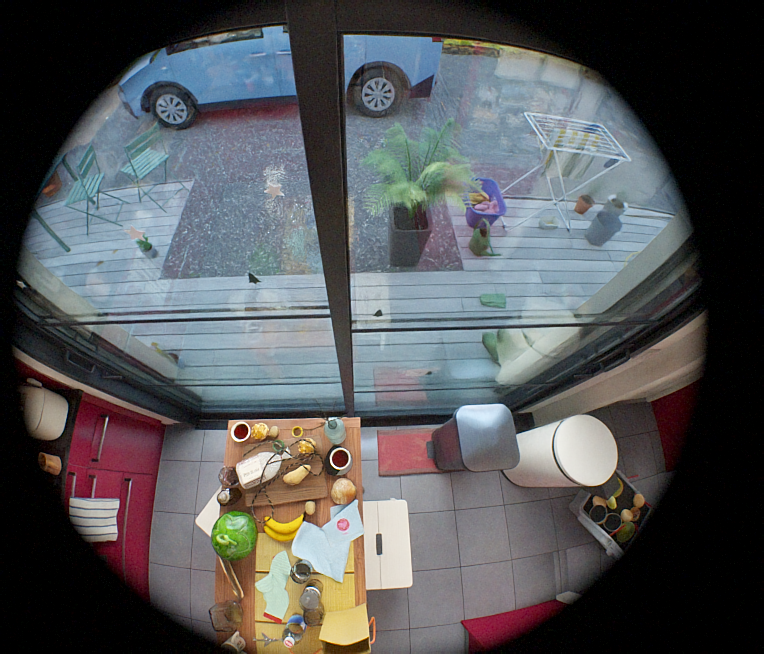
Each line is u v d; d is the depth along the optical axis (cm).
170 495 183.3
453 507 183.3
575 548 168.6
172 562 164.5
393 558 134.5
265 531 111.7
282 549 110.6
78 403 121.8
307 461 124.0
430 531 177.0
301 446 122.0
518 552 169.9
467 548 172.1
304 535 112.0
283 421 133.7
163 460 193.2
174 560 165.2
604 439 135.4
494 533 175.6
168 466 191.6
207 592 157.9
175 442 199.0
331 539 112.0
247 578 105.3
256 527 108.3
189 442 199.4
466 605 156.9
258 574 106.0
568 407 165.4
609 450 132.9
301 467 118.9
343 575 105.4
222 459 195.1
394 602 158.8
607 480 127.8
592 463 130.4
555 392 149.0
